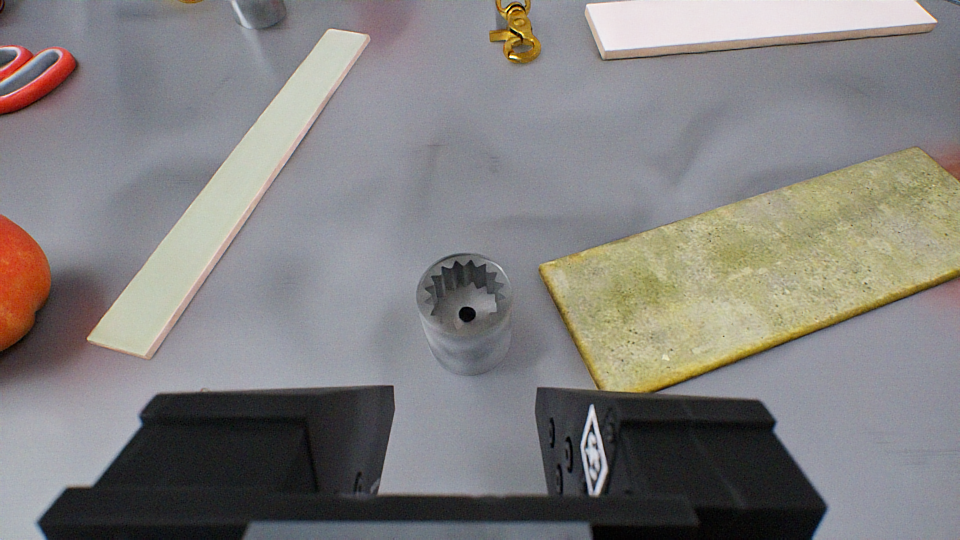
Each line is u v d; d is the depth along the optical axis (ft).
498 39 1.319
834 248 0.911
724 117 1.150
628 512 0.199
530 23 1.305
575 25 1.364
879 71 1.230
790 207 0.965
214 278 0.934
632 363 0.796
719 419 0.255
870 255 0.901
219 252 0.954
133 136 1.154
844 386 0.798
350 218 1.007
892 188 0.987
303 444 0.249
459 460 0.747
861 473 0.726
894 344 0.835
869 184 0.992
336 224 0.999
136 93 1.240
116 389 0.819
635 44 1.259
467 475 0.736
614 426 0.264
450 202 1.025
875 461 0.735
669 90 1.206
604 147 1.104
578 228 0.982
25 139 1.155
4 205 1.045
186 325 0.881
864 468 0.730
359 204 1.027
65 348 0.861
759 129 1.125
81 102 1.225
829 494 0.712
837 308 0.843
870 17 1.303
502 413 0.785
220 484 0.217
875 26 1.282
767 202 0.973
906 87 1.195
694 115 1.155
